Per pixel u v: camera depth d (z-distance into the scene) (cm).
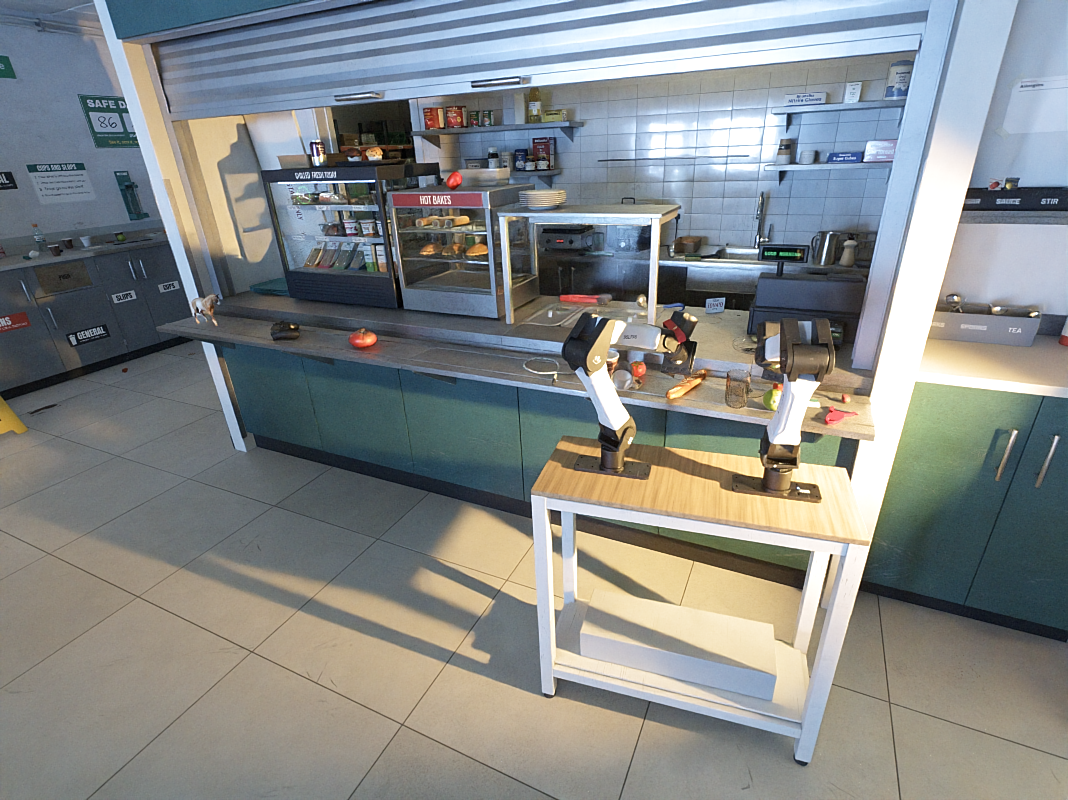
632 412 204.2
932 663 176.3
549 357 205.5
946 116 131.2
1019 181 173.2
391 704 170.6
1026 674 171.4
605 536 238.6
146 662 188.8
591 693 171.4
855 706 164.0
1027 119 166.6
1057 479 158.0
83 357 445.7
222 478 296.9
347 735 162.1
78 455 327.3
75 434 353.5
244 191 297.2
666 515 128.9
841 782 144.9
